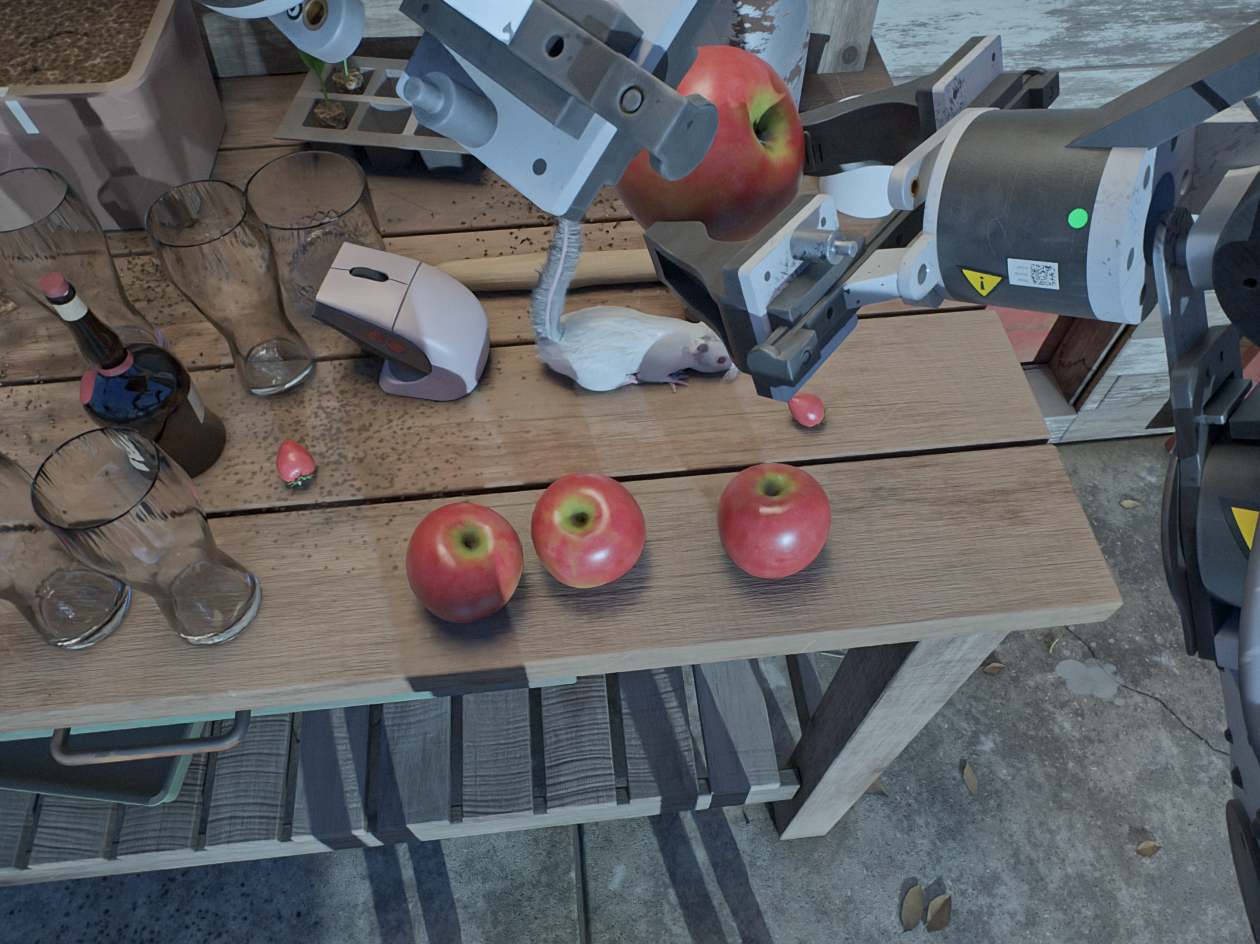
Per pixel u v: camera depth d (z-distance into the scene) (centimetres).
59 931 120.9
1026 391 64.5
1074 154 22.6
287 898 123.5
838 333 27.7
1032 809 130.9
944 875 125.9
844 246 23.8
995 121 24.6
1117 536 156.2
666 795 106.6
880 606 55.2
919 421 62.9
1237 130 23.4
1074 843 128.3
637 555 52.9
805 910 123.3
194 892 123.8
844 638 55.0
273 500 58.9
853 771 97.2
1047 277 23.7
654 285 70.0
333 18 14.9
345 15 14.8
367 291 57.9
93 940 120.4
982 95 30.4
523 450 61.3
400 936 121.1
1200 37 97.6
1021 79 30.8
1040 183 23.0
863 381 64.9
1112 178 21.8
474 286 67.7
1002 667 142.7
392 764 108.3
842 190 72.9
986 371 65.5
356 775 107.5
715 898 124.1
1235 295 21.7
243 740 109.7
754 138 29.8
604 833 128.6
